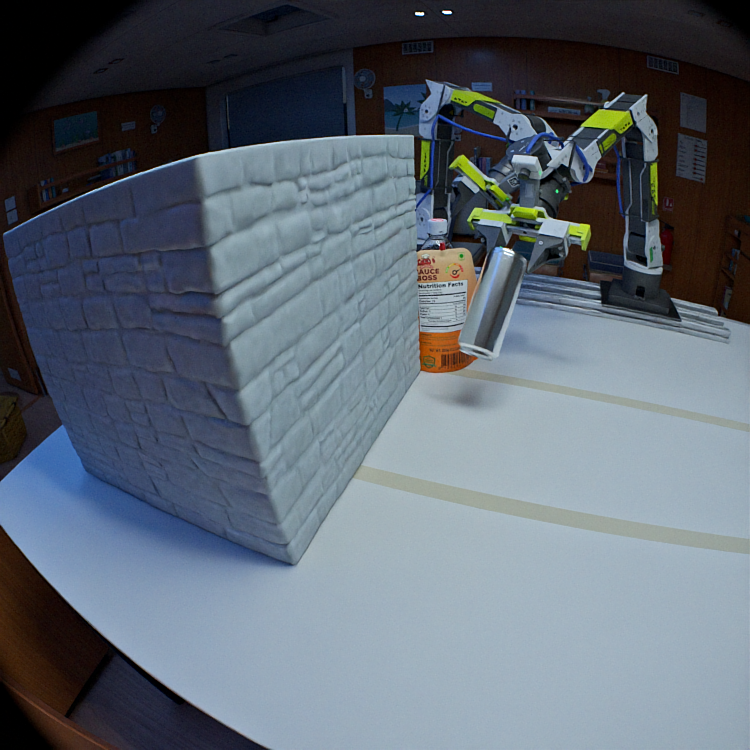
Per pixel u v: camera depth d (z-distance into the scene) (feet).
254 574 1.332
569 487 1.639
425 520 1.536
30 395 7.806
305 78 9.517
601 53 7.091
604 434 1.899
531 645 1.114
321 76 9.390
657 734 0.811
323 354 1.351
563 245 1.865
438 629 1.178
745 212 7.925
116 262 0.896
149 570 1.303
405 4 5.419
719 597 1.140
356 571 1.357
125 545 1.383
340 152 1.175
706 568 1.247
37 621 2.368
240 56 7.535
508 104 8.613
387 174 1.531
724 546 1.310
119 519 1.490
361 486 1.683
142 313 0.959
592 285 3.302
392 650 1.122
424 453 1.835
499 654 1.098
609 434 1.897
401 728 0.922
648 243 2.651
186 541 1.430
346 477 1.656
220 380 0.983
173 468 1.301
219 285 0.847
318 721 0.930
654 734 0.814
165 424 1.178
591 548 1.389
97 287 0.972
